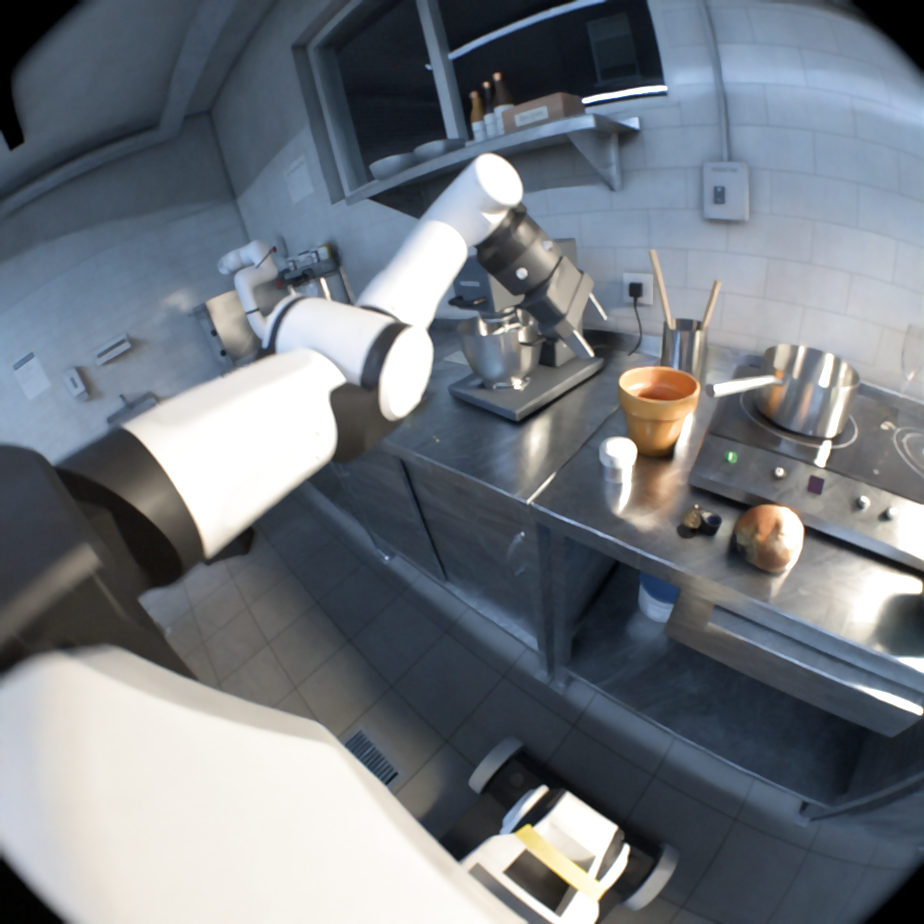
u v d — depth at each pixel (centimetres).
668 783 80.1
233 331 197.6
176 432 15.4
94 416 195.0
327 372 24.6
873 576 33.2
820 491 40.8
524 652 126.5
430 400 99.2
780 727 68.0
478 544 98.1
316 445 23.7
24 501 8.0
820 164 41.6
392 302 30.6
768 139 46.3
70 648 7.5
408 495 107.3
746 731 71.1
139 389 215.8
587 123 50.7
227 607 167.3
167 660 12.6
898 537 31.9
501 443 76.1
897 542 31.8
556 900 27.1
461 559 113.1
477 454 74.6
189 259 212.1
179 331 225.4
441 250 33.3
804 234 53.3
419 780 96.3
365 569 173.7
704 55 41.8
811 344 64.9
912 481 33.9
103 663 5.2
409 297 31.3
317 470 217.3
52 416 170.5
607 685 93.4
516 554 86.5
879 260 43.2
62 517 8.5
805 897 32.9
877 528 34.4
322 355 26.0
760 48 32.5
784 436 48.9
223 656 143.4
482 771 82.1
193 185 191.5
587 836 37.2
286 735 6.4
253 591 173.7
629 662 97.1
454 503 94.0
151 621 12.0
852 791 41.1
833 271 52.7
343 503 186.0
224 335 194.4
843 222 45.2
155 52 76.6
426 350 29.1
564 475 64.3
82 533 8.5
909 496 32.4
